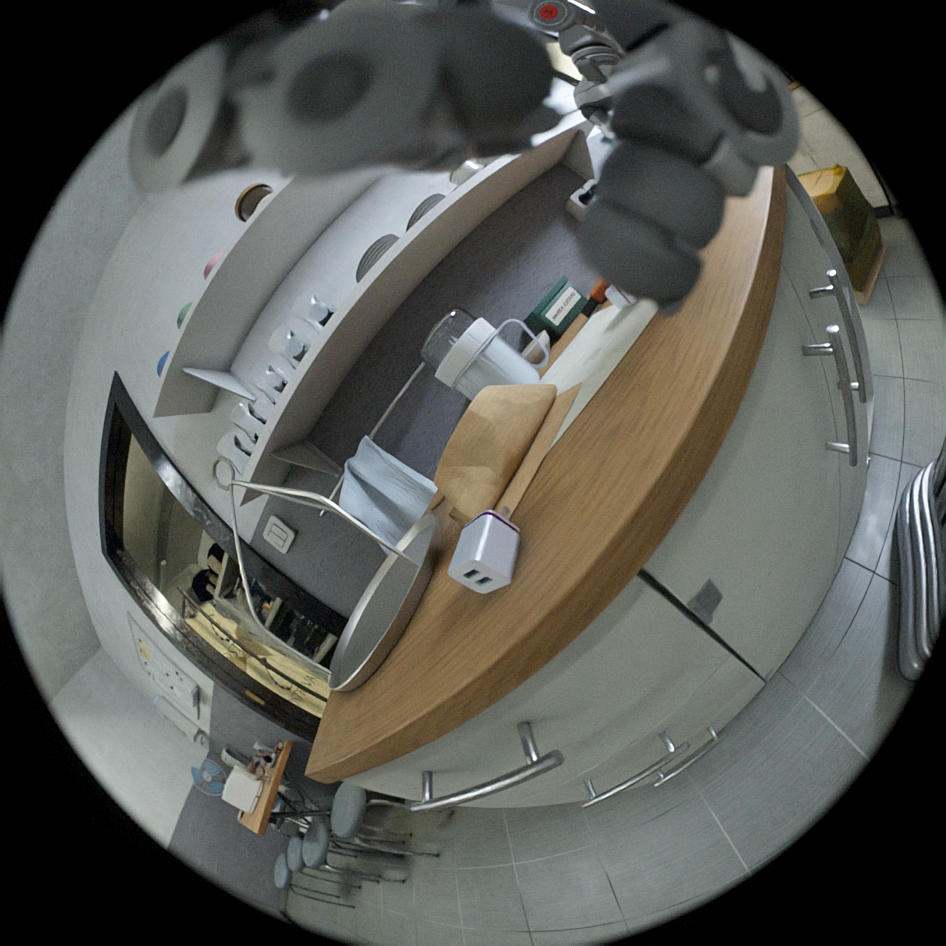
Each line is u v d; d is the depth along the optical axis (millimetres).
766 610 166
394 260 364
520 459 243
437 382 565
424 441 585
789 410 121
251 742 794
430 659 153
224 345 435
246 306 426
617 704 151
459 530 281
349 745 136
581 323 417
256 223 288
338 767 130
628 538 104
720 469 119
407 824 602
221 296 340
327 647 2257
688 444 100
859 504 216
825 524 168
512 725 141
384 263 358
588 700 144
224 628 1127
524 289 545
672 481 102
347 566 619
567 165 474
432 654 156
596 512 123
